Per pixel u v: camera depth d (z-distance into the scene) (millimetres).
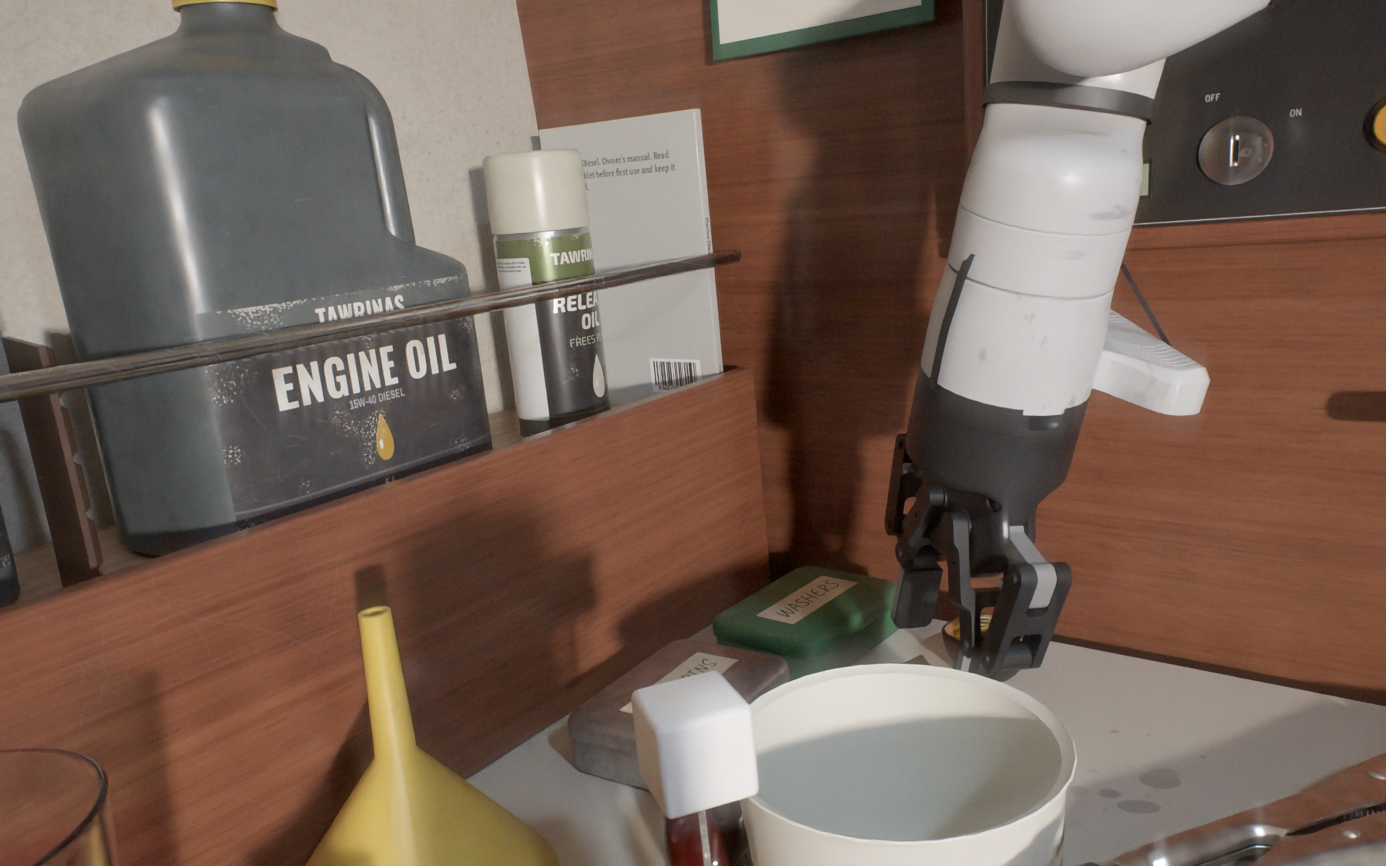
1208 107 573
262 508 537
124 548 595
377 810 433
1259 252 610
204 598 475
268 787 506
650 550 709
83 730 442
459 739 592
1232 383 633
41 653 428
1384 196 540
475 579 593
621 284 676
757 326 817
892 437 770
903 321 744
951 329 476
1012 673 631
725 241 817
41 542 623
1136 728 592
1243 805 521
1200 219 587
